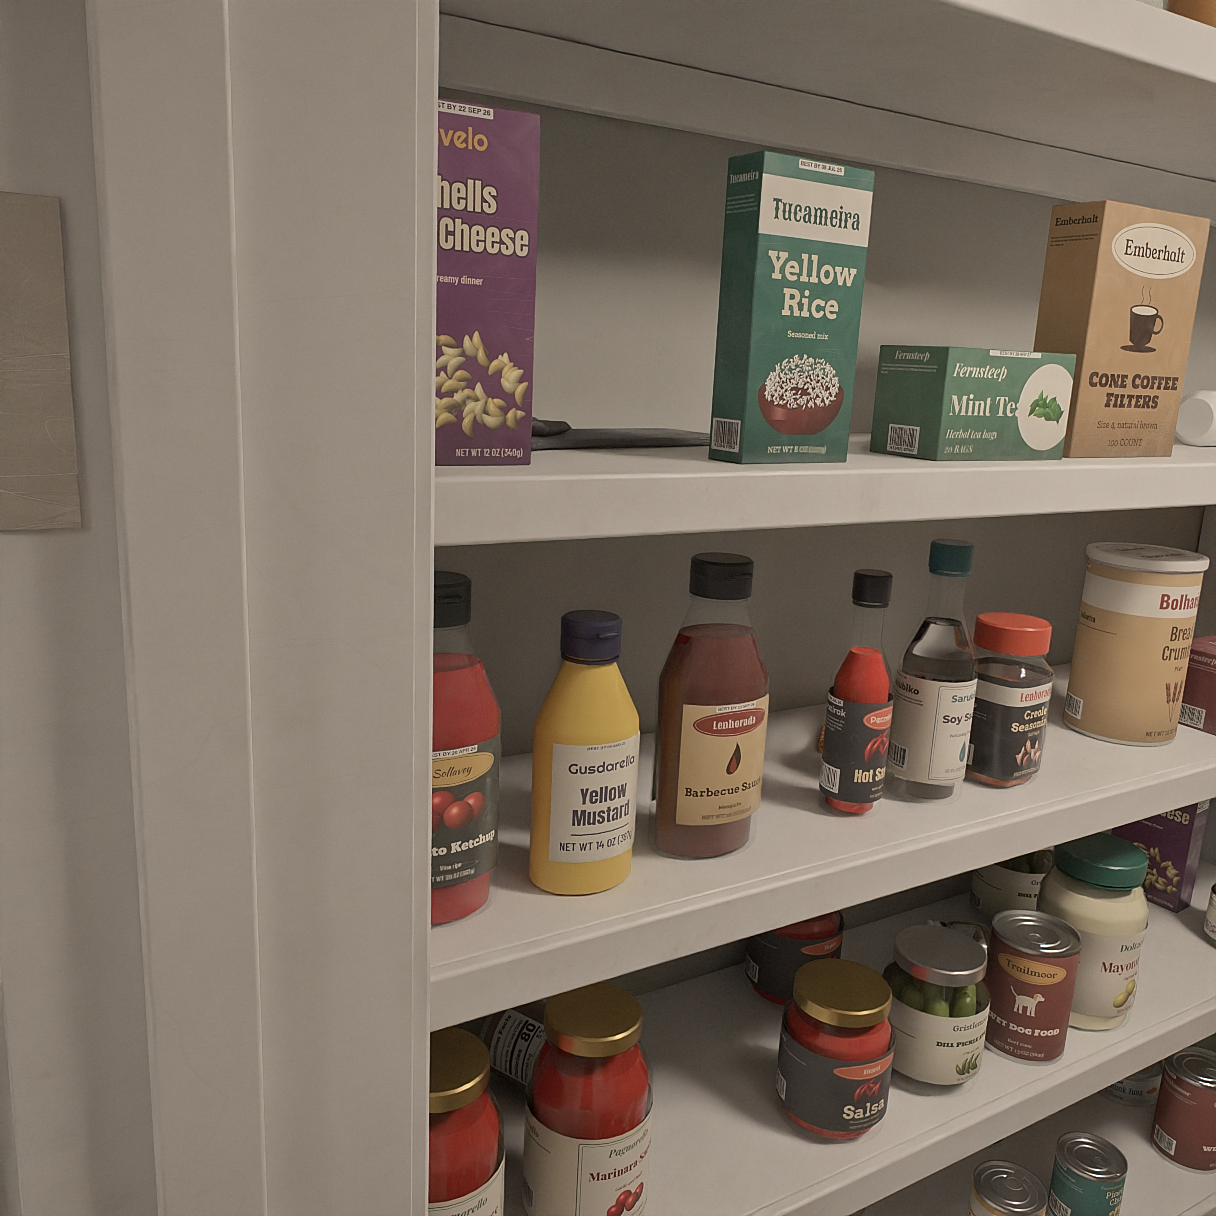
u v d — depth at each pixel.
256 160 0.304
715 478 0.597
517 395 0.575
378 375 0.336
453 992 0.583
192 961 0.335
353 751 0.360
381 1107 0.397
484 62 0.739
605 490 0.562
